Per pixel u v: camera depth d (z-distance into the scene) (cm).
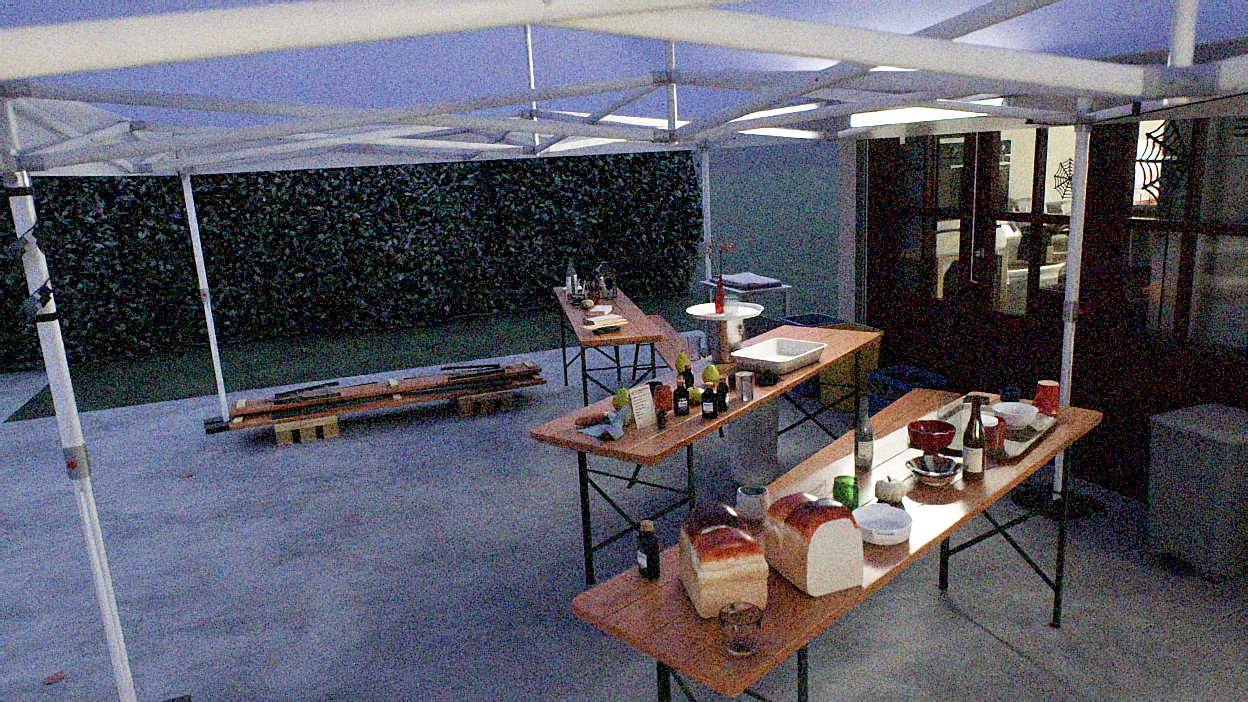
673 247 1040.1
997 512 408.5
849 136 535.7
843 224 609.5
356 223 926.1
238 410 568.9
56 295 827.6
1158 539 355.0
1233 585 332.7
